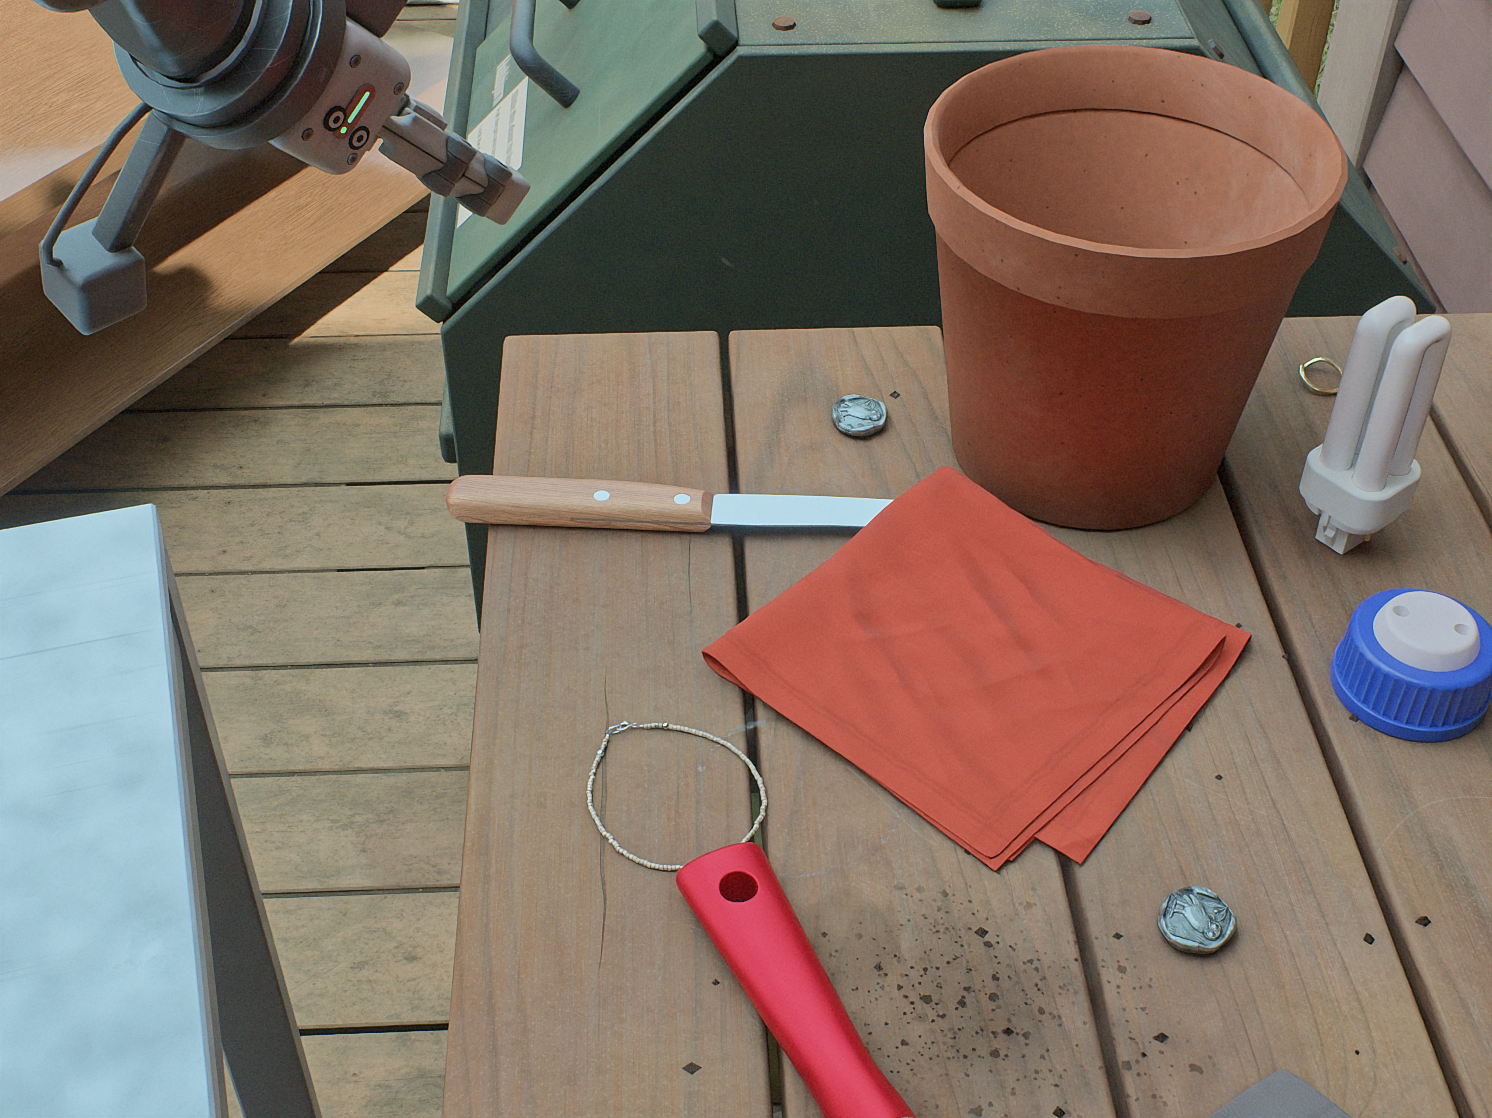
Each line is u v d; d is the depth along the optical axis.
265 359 2.283
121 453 2.145
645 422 0.764
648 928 0.575
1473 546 0.711
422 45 2.556
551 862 0.594
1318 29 1.717
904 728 0.631
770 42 0.824
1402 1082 0.536
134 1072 0.559
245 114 0.536
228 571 1.999
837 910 0.580
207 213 2.228
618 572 0.696
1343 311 0.927
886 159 0.855
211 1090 0.556
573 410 0.770
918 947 0.570
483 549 1.004
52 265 0.555
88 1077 0.557
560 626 0.674
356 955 1.627
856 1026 0.549
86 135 1.806
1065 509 0.707
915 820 0.608
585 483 0.715
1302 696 0.663
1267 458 0.750
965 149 0.706
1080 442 0.678
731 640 0.654
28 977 0.584
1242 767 0.626
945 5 0.848
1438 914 0.581
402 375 2.260
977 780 0.614
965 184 0.709
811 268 0.893
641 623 0.676
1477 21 1.261
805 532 0.714
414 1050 1.556
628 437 0.757
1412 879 0.591
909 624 0.669
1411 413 0.665
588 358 0.797
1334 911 0.581
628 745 0.631
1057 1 0.856
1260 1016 0.552
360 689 1.868
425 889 1.686
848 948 0.570
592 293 0.896
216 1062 0.596
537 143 0.925
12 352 2.015
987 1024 0.550
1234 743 0.634
